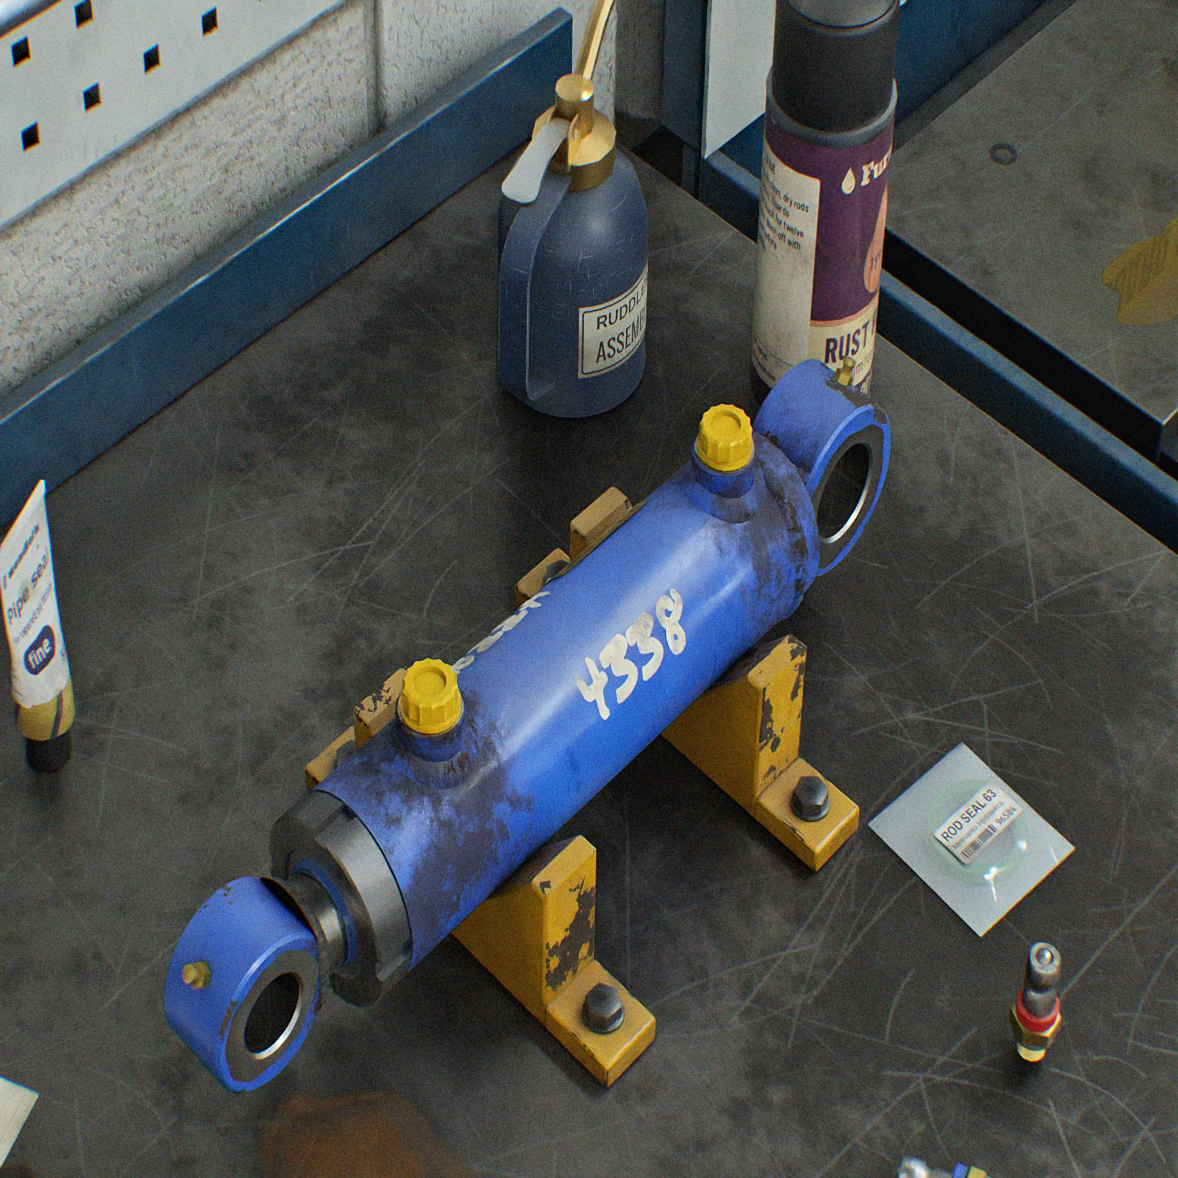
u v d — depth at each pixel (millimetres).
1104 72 1706
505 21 1558
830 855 1216
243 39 1367
